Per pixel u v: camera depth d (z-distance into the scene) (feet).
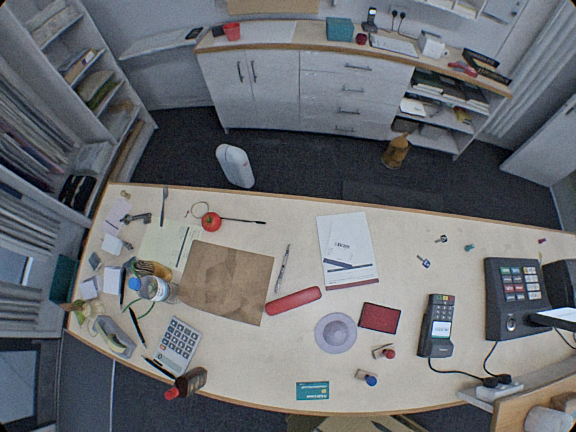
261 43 3.655
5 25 1.401
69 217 4.622
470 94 4.023
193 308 1.887
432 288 1.861
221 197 2.303
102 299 1.901
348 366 1.653
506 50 3.232
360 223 2.128
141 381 3.940
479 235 2.024
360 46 3.555
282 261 2.036
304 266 2.012
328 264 1.995
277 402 1.550
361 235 2.082
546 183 5.359
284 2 3.444
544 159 4.538
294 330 1.801
